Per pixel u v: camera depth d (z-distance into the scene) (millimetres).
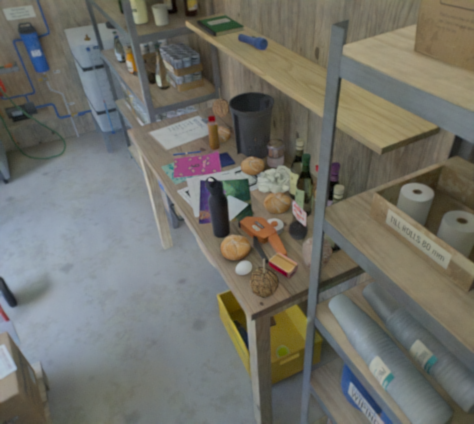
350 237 933
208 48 2471
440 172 1011
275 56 1671
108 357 2190
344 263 1435
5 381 1644
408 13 1164
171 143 2115
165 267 2644
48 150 3838
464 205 986
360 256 904
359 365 1110
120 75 2733
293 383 2022
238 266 1400
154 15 2189
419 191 914
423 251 866
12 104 3634
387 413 1047
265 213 1661
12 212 3170
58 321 2384
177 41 2921
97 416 1968
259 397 1694
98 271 2655
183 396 2007
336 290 2060
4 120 3600
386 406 1039
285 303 1349
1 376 1658
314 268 1122
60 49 3565
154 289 2513
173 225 2893
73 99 3826
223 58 2328
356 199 1033
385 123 1216
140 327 2314
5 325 2382
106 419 1954
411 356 1124
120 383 2078
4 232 3000
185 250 2750
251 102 1941
